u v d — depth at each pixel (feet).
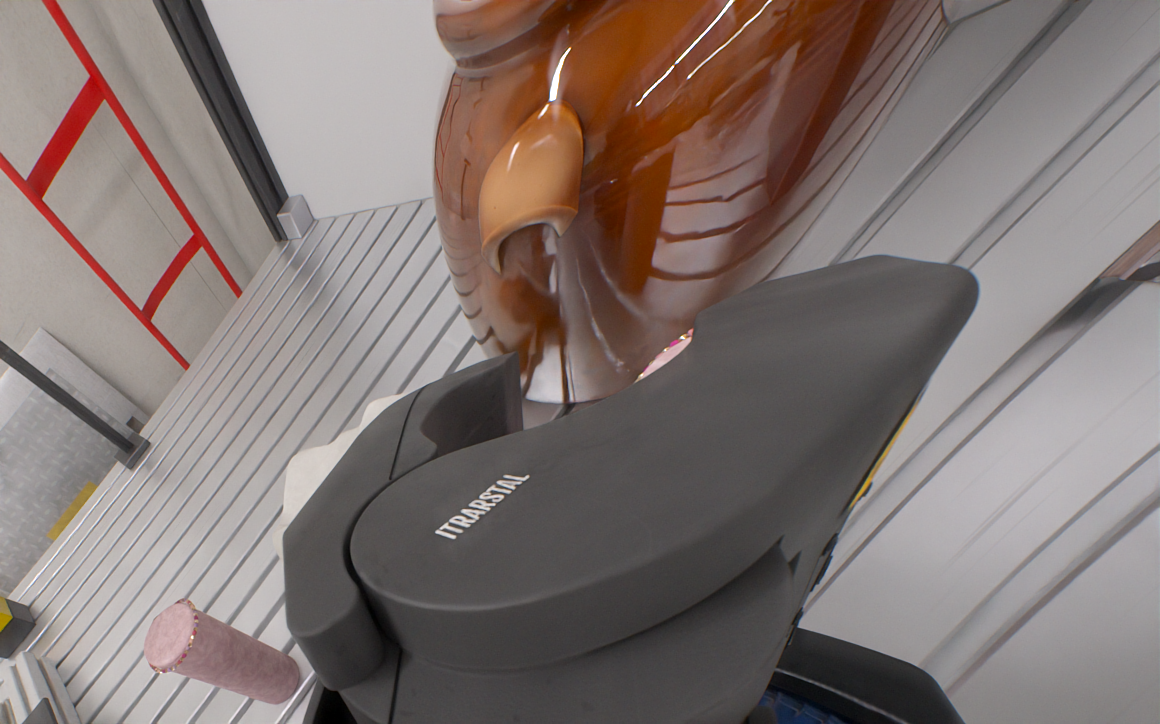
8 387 4.743
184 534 1.984
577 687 0.172
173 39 2.129
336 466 0.308
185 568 1.848
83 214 4.665
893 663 0.555
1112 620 0.708
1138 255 0.837
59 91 4.344
